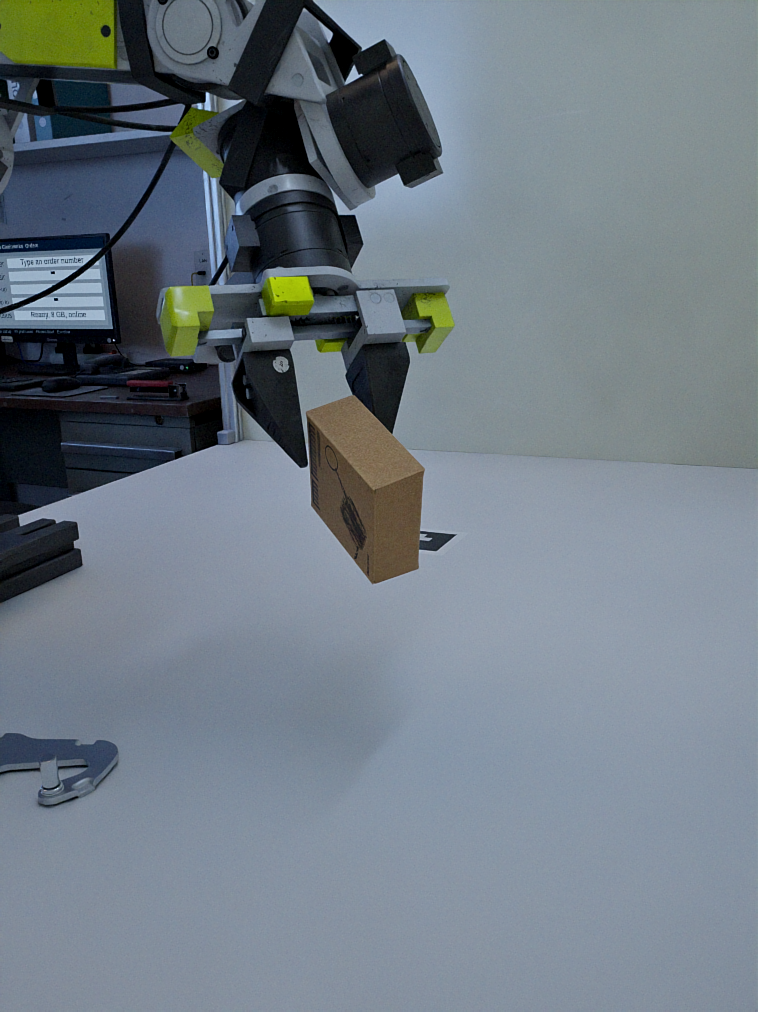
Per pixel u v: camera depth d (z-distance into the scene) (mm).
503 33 1034
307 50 498
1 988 333
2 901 379
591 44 1001
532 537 826
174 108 2794
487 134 1070
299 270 476
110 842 415
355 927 357
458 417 1174
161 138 2547
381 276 1168
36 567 744
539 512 903
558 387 1111
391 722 511
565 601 675
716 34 950
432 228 1125
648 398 1071
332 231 499
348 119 486
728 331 1018
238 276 559
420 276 1147
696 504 910
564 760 467
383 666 580
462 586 713
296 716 522
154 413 2224
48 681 577
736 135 966
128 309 3059
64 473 3261
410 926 356
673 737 485
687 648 590
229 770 469
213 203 1222
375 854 400
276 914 365
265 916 365
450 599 687
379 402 495
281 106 513
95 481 2402
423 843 406
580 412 1108
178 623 661
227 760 479
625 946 342
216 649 615
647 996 319
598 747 478
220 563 787
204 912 368
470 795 440
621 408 1087
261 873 390
